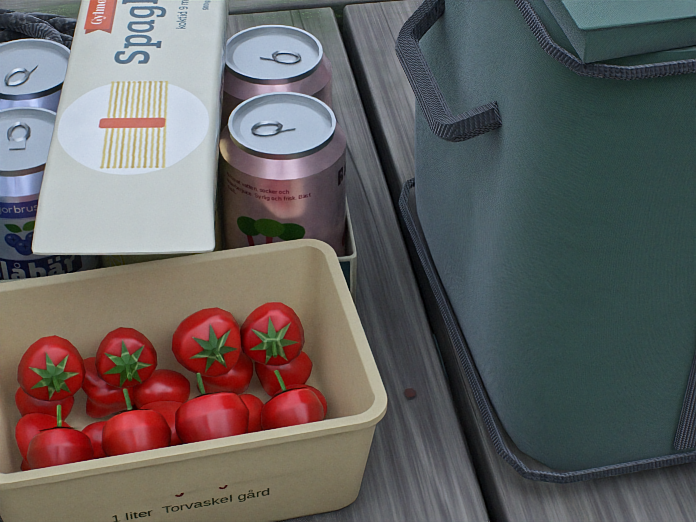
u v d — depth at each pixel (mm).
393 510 708
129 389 731
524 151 623
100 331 740
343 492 690
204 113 701
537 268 646
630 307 646
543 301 655
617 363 667
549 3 572
